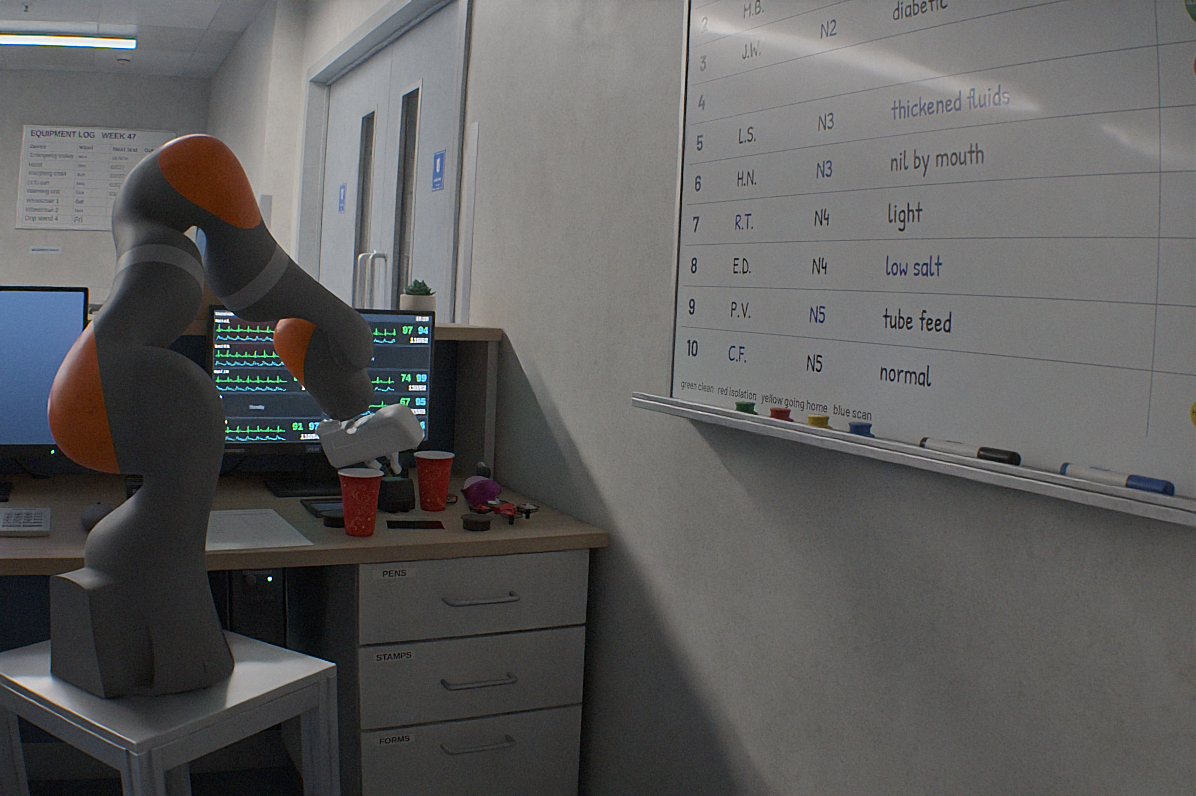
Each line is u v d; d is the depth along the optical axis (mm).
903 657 1255
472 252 2526
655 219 1783
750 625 1539
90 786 2131
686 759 1686
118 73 6296
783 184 1452
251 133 4939
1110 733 970
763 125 1491
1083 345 1009
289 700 1341
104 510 1648
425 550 1745
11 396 1823
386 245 3615
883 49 1265
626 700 1863
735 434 1579
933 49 1187
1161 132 912
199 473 1286
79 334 1880
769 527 1503
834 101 1352
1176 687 902
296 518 1868
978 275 1139
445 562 1777
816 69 1383
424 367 2236
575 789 1950
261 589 1772
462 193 2730
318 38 4343
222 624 1816
